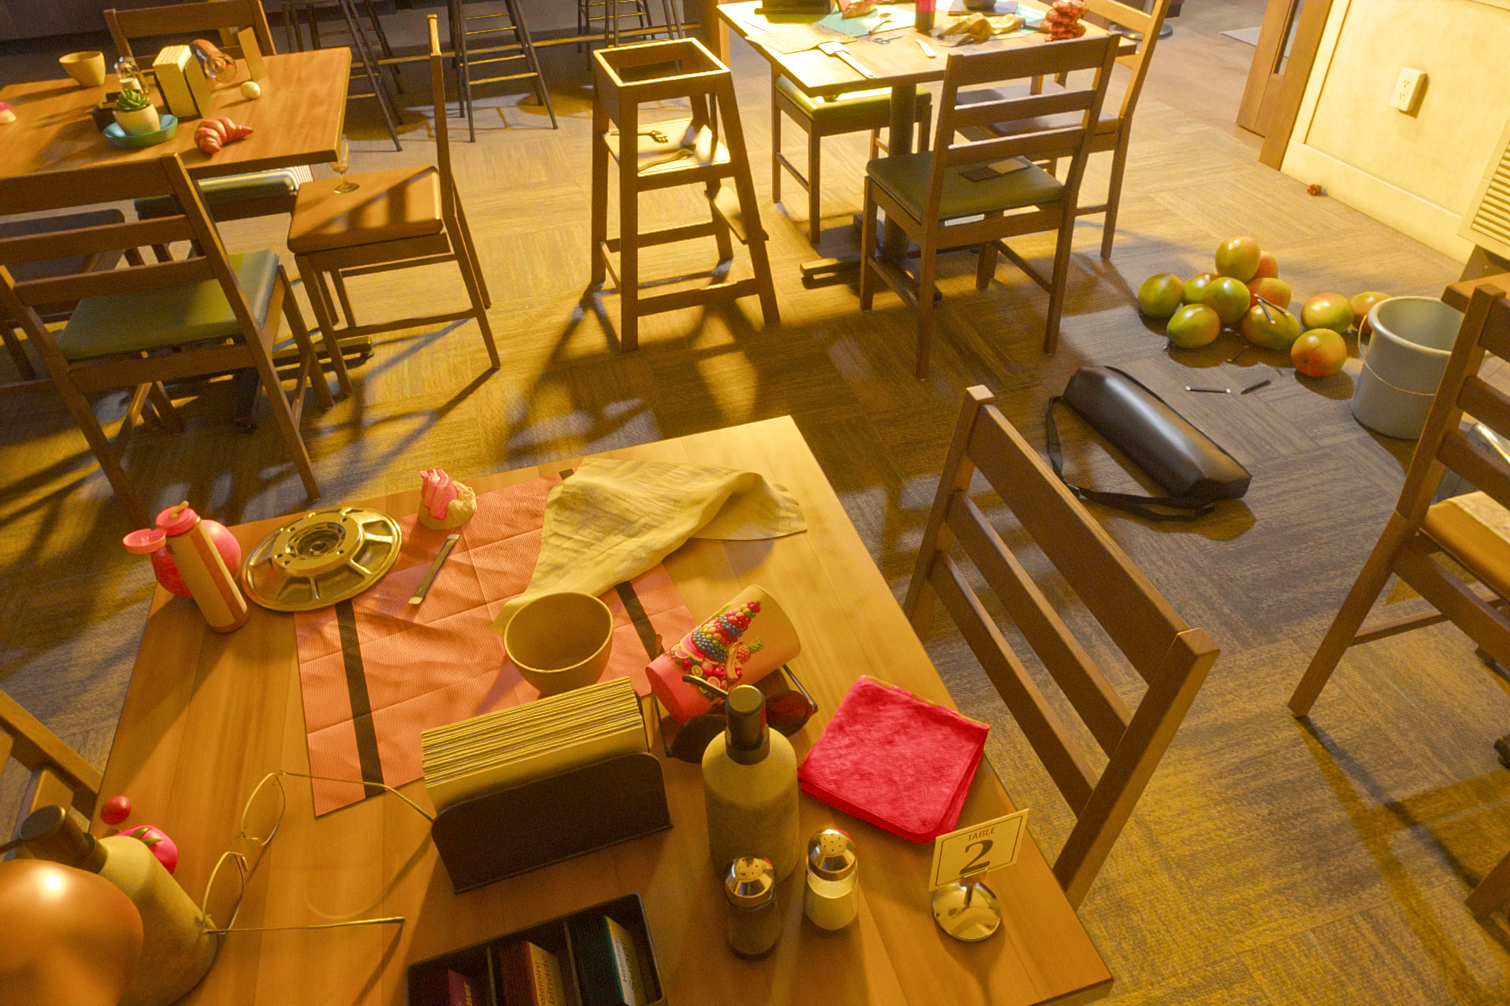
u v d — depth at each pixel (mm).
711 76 2537
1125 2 5354
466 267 2618
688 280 3215
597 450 2494
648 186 2639
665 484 1159
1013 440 1027
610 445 2509
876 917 739
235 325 2130
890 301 3047
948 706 890
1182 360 2713
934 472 2367
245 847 807
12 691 1940
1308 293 2978
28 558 2255
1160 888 1527
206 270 1995
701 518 1080
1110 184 3050
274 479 2454
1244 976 1418
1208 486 2182
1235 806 1633
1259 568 2067
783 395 2657
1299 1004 1385
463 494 1134
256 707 922
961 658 1907
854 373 2730
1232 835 1592
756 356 2822
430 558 1075
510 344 2934
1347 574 2042
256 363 2150
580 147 4242
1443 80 3034
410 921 752
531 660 921
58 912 491
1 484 2484
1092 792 942
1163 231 3357
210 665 966
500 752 718
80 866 630
